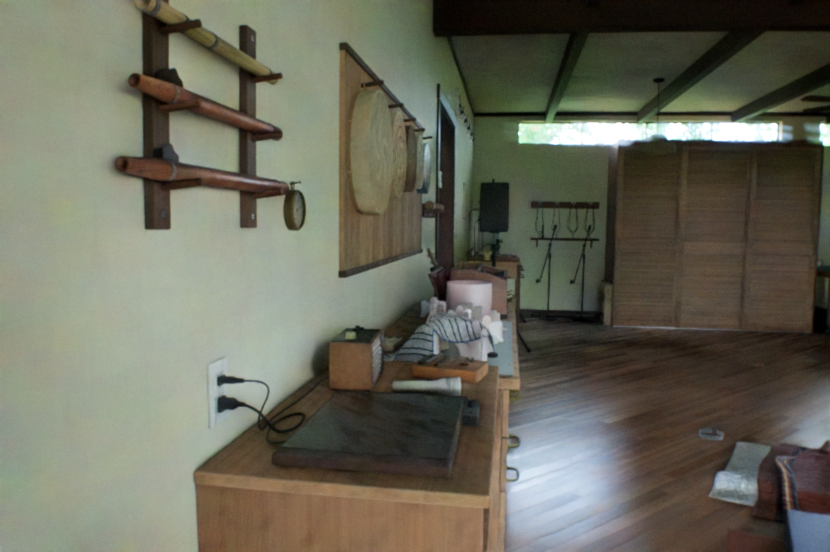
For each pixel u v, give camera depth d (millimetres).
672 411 4181
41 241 671
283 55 1383
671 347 6399
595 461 3287
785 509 2648
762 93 6757
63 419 711
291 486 992
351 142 1855
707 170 7386
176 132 946
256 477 1002
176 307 961
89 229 751
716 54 4926
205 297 1055
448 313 2416
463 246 7120
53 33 676
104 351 786
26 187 646
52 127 682
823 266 7643
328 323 1796
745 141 7245
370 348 1501
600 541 2441
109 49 776
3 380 621
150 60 844
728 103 7376
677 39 4886
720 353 6105
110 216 792
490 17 3887
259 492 1008
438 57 4296
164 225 888
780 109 7638
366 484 981
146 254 876
